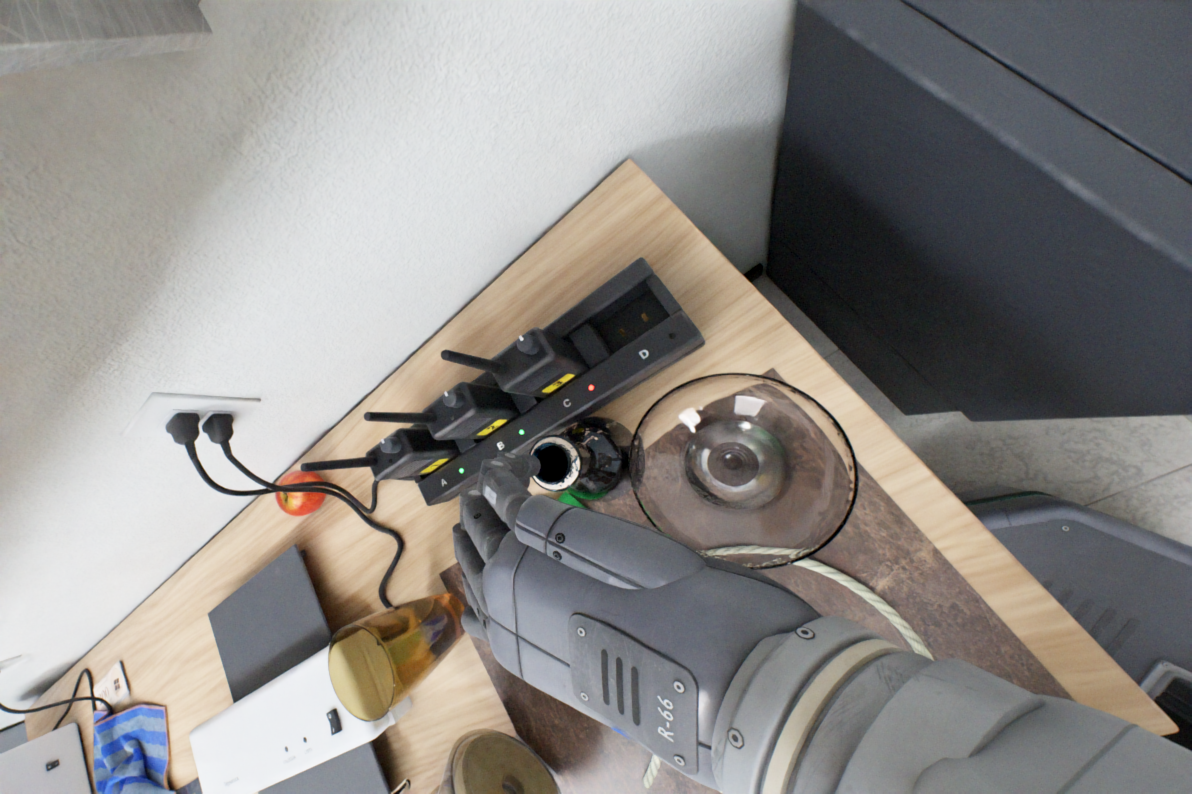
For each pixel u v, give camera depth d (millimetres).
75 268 314
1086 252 341
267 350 485
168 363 431
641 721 138
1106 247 324
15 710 865
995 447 913
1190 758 81
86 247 306
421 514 592
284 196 345
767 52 472
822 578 379
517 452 480
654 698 132
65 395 404
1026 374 510
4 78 221
